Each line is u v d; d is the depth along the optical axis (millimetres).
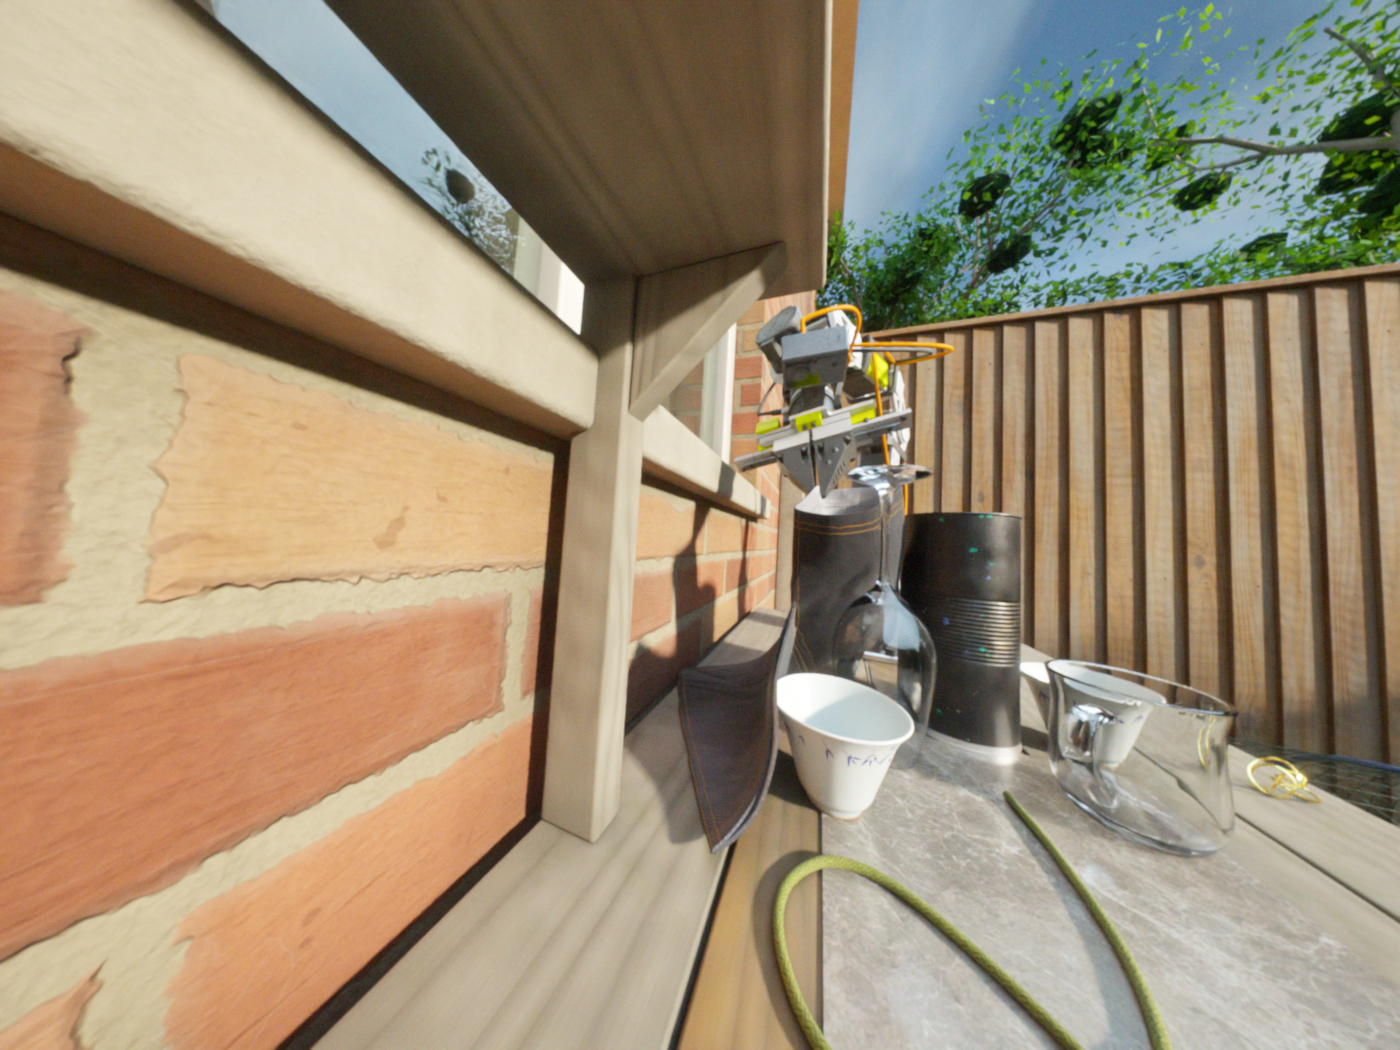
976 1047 113
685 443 328
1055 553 1060
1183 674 945
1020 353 1126
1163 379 997
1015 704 287
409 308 107
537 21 98
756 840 188
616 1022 114
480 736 173
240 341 97
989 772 258
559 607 195
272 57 990
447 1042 107
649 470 309
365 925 130
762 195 145
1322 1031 122
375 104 1098
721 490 452
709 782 225
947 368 1195
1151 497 987
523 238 338
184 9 67
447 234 117
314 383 111
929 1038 114
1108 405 1034
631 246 175
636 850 177
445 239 117
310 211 86
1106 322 1048
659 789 220
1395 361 845
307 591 112
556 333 167
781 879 167
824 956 136
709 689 363
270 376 102
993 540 292
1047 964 138
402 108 1105
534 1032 111
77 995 78
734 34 99
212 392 92
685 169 137
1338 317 884
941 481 1180
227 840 98
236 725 99
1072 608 1032
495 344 136
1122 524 1008
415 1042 106
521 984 122
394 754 137
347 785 123
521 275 335
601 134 126
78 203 65
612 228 166
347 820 124
